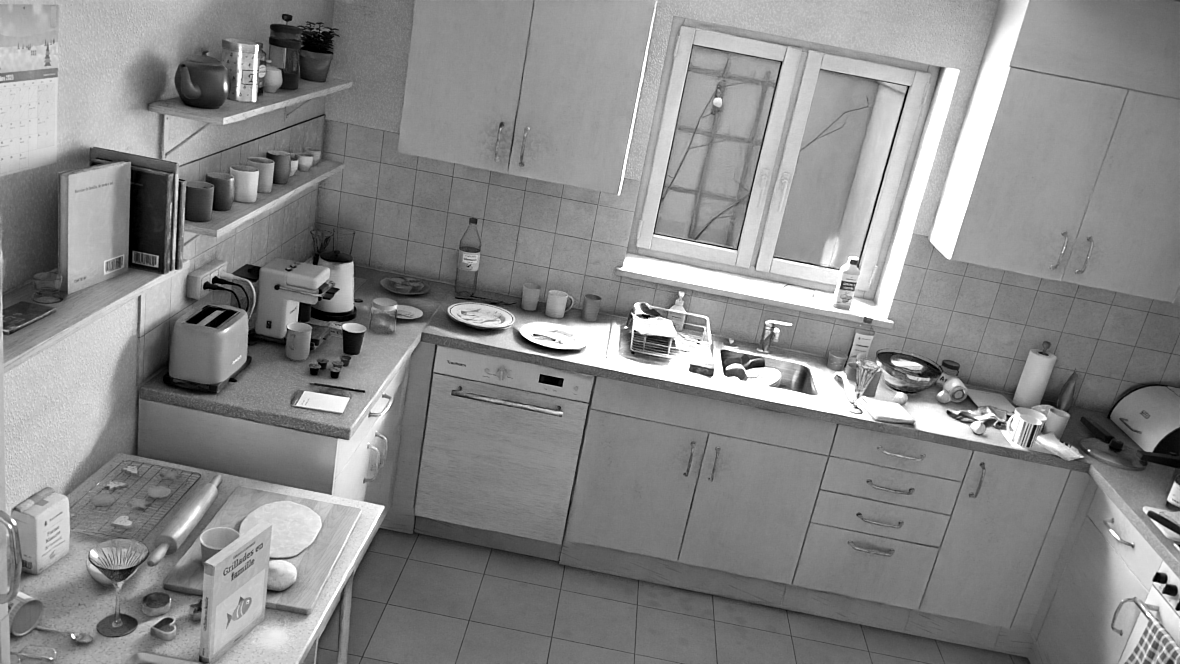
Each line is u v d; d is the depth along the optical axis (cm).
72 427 251.9
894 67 400.5
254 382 298.1
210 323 288.3
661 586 397.2
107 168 219.9
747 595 397.3
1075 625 352.7
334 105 400.1
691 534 383.1
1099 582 342.7
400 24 387.9
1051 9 337.0
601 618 370.3
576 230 407.8
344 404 293.8
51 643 202.2
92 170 215.2
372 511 270.1
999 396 403.7
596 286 414.8
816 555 381.7
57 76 216.1
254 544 207.6
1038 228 359.9
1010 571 377.3
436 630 346.8
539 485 381.1
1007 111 347.8
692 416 367.3
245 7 306.1
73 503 248.9
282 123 356.9
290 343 312.2
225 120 256.8
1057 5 336.4
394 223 413.0
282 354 320.8
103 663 199.6
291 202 380.3
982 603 382.7
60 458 249.0
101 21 229.1
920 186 397.9
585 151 364.0
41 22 206.8
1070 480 363.5
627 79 354.6
